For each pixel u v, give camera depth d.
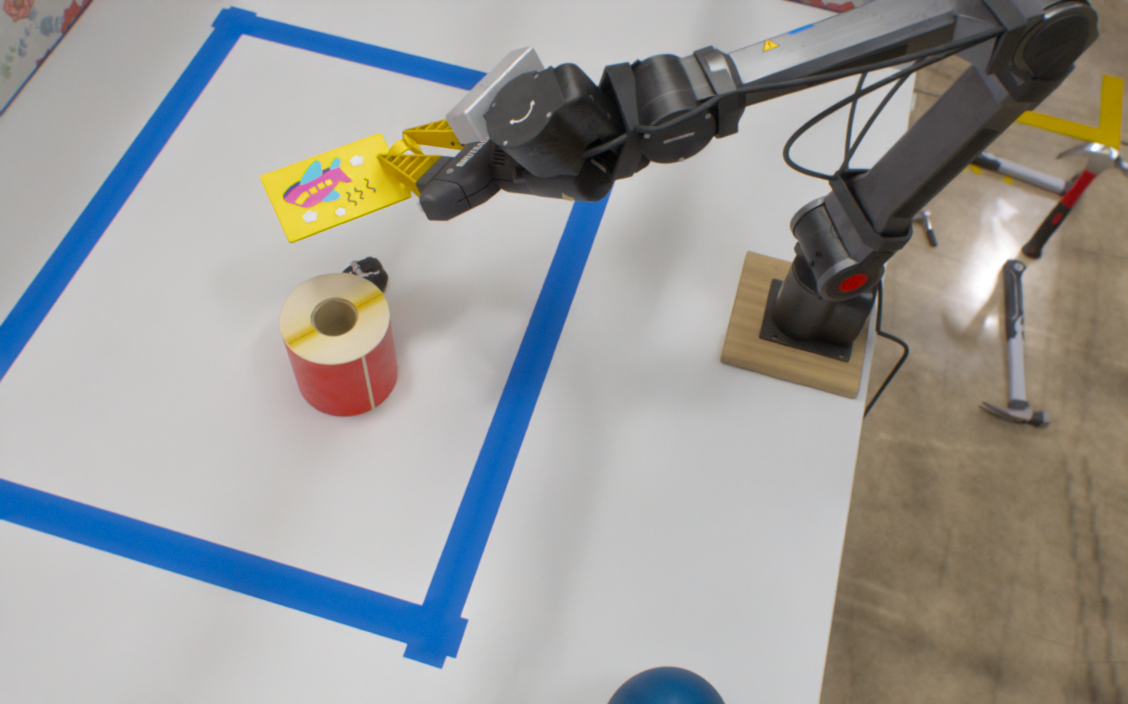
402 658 0.880
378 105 1.207
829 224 0.941
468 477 0.970
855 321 1.004
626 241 1.125
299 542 0.927
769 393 1.036
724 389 1.036
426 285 1.079
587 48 1.276
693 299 1.090
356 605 0.901
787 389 1.040
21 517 0.924
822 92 1.261
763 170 1.190
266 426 0.985
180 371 1.010
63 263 1.067
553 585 0.921
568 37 1.284
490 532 0.943
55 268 1.063
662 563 0.937
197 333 1.033
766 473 0.990
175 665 0.866
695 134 0.721
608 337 1.059
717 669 0.891
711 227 1.142
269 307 1.054
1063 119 2.450
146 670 0.862
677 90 0.704
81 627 0.877
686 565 0.938
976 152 0.836
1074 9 0.690
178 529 0.927
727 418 1.019
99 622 0.880
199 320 1.041
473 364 1.033
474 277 1.088
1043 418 1.992
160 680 0.859
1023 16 0.680
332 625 0.891
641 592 0.922
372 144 0.891
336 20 1.276
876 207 0.891
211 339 1.031
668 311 1.081
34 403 0.983
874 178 0.894
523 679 0.877
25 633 0.872
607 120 0.704
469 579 0.919
